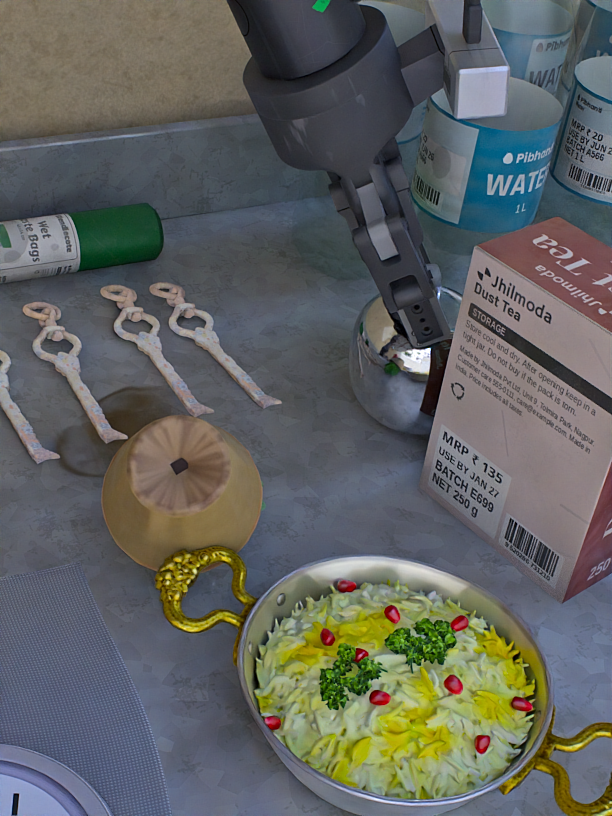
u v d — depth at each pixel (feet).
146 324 2.665
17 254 2.650
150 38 2.853
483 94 1.938
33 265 2.677
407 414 2.371
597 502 2.014
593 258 2.045
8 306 2.657
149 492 1.864
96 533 2.160
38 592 2.034
